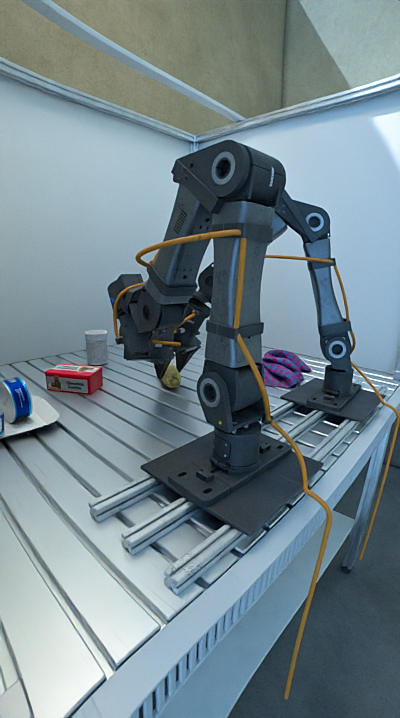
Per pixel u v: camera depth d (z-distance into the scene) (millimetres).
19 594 269
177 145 1312
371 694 781
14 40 852
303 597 839
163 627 261
